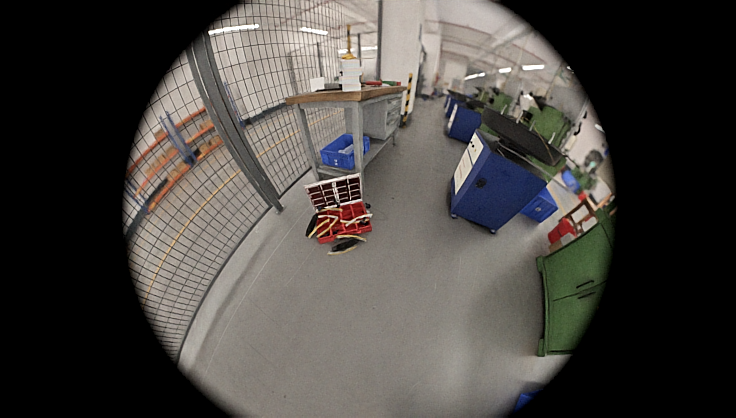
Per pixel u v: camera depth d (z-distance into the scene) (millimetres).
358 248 895
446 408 257
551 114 596
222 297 589
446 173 1428
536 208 931
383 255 866
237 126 502
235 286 659
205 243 823
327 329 587
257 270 755
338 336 568
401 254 869
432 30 2966
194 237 842
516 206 691
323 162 1155
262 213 900
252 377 321
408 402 322
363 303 686
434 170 1450
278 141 2057
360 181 927
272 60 2984
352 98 562
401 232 970
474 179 746
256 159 710
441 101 6192
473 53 4312
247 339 468
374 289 736
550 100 590
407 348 526
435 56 4095
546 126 719
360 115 675
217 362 292
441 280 753
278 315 601
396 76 1601
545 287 537
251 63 2405
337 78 6240
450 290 710
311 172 1402
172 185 1607
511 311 553
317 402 310
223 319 499
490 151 579
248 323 532
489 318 563
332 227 981
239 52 1643
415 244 912
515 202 678
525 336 410
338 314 643
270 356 440
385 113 1067
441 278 761
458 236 942
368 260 845
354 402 331
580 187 1398
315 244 903
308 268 799
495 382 283
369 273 795
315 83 703
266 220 1014
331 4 1500
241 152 588
